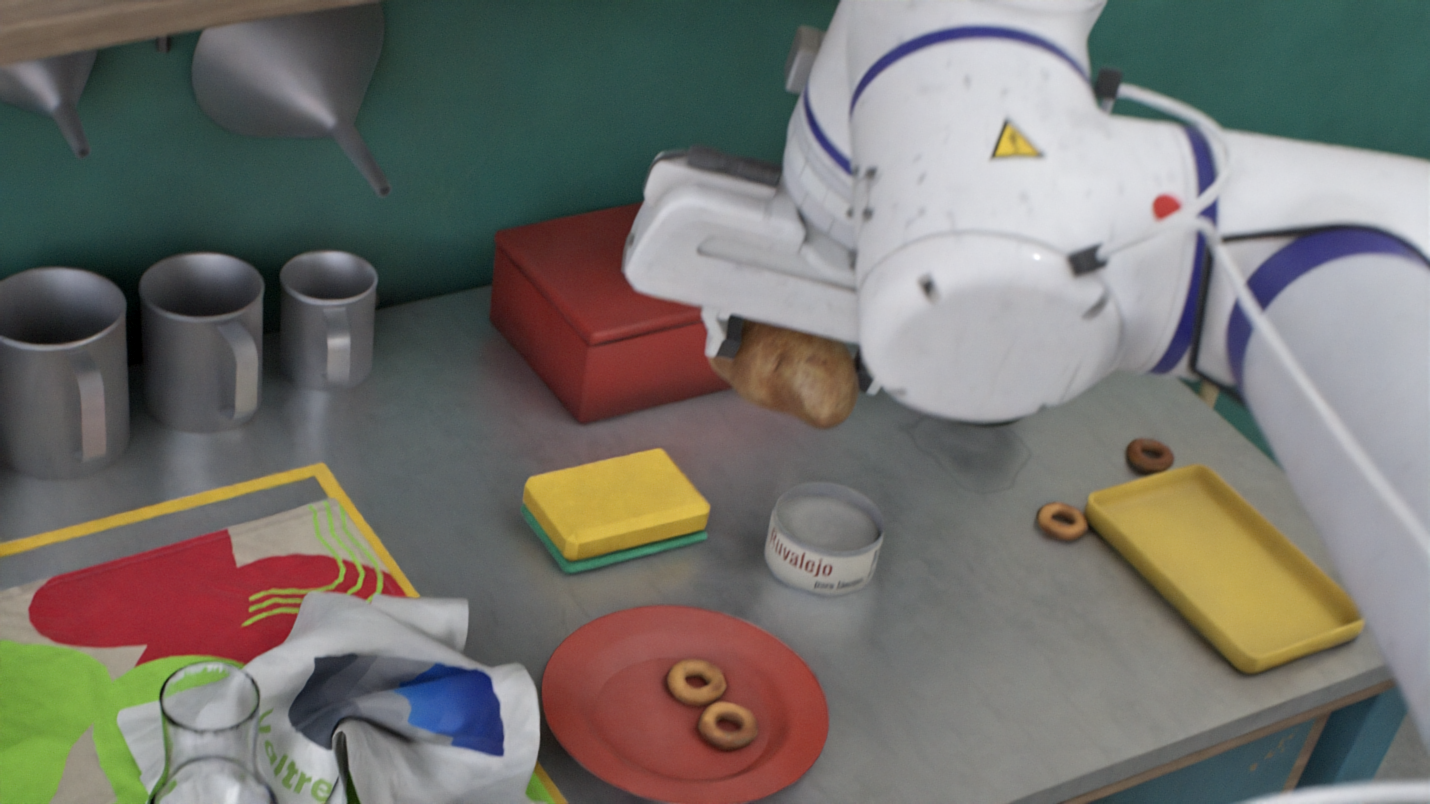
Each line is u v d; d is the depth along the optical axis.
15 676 1.320
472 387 1.565
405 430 1.523
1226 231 0.761
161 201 1.483
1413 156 2.110
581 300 1.509
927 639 1.404
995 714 1.358
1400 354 0.663
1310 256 0.731
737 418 1.561
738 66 1.633
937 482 1.525
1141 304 0.773
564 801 1.278
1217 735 1.375
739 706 1.326
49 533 1.418
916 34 0.801
